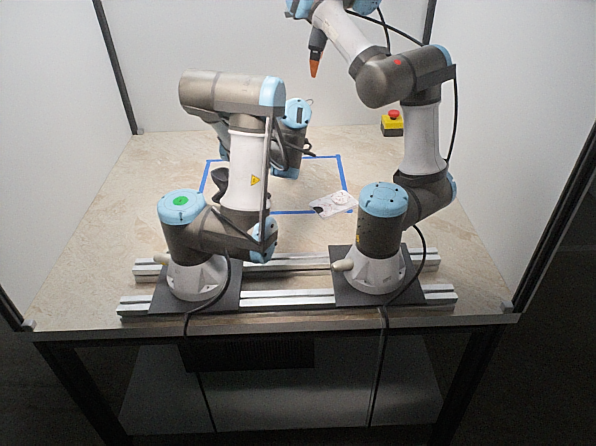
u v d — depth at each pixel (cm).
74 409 155.6
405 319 85.2
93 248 103.6
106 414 114.0
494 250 95.7
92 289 92.9
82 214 113.5
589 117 63.9
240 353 134.2
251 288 91.9
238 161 68.8
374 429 147.1
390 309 84.9
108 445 120.2
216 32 132.0
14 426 151.2
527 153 81.0
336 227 107.7
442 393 156.9
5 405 157.5
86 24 119.7
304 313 84.9
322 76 141.9
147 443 145.3
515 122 84.8
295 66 139.5
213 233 72.3
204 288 83.2
